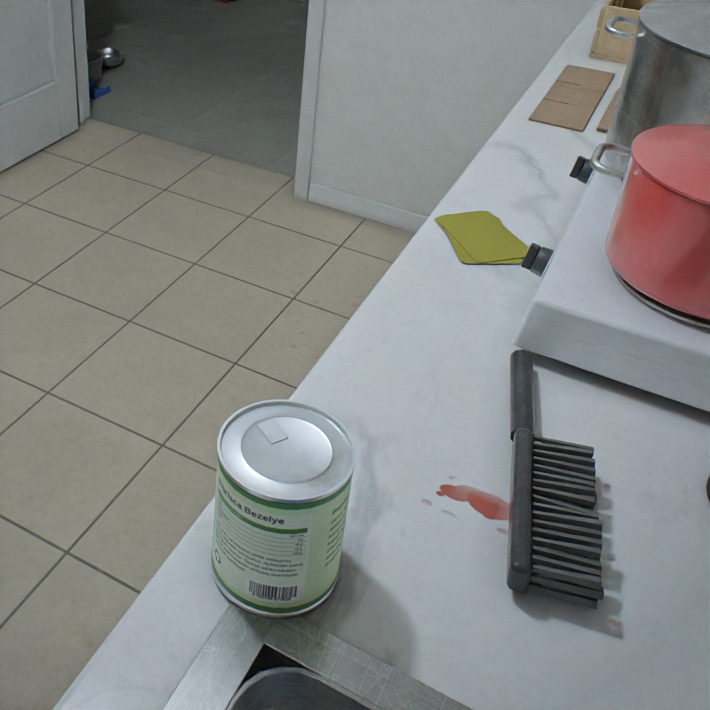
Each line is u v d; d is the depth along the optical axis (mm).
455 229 1118
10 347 2264
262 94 3800
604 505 741
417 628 635
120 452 1965
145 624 629
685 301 823
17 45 2990
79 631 1590
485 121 2571
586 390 866
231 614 635
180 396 2130
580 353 865
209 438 2012
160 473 1916
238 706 589
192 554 681
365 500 734
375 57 2657
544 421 825
